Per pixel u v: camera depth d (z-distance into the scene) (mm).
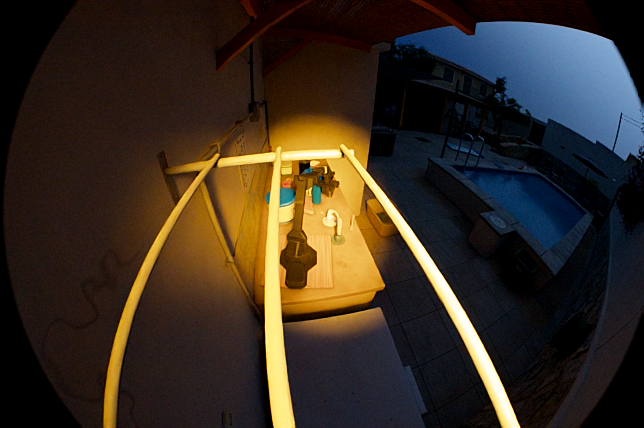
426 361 1244
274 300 102
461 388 969
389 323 1579
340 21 1010
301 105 1841
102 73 83
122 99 137
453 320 94
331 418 462
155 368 148
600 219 2572
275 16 410
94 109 91
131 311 74
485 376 59
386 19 828
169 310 239
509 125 10968
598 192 3957
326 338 749
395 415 457
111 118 126
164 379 154
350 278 964
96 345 69
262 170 1545
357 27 1084
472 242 2412
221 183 604
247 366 534
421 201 3303
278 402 57
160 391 132
